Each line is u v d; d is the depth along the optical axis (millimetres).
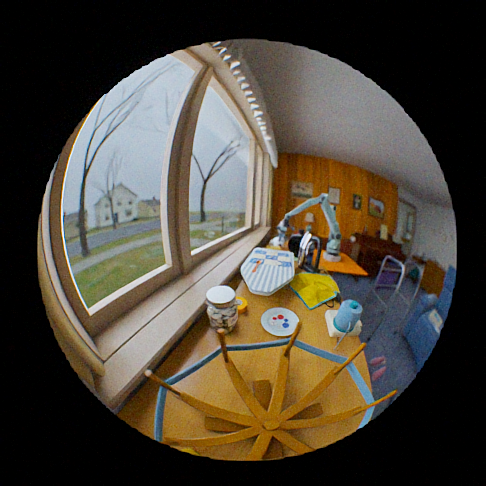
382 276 940
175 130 278
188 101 241
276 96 646
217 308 278
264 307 429
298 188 2320
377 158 1048
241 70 167
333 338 269
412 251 1542
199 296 369
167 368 174
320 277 621
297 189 2333
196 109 288
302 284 568
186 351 237
